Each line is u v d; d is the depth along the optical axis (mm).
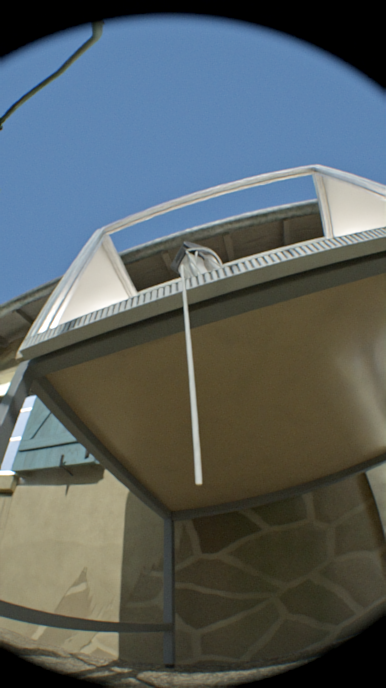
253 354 644
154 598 961
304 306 568
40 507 1499
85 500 1468
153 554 1137
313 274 493
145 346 630
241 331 607
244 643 693
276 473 982
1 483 1657
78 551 1229
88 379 688
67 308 963
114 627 514
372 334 608
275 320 590
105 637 830
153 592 986
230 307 533
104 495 1463
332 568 818
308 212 2296
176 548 1132
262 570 933
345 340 620
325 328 600
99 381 692
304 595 778
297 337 616
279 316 584
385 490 948
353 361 659
